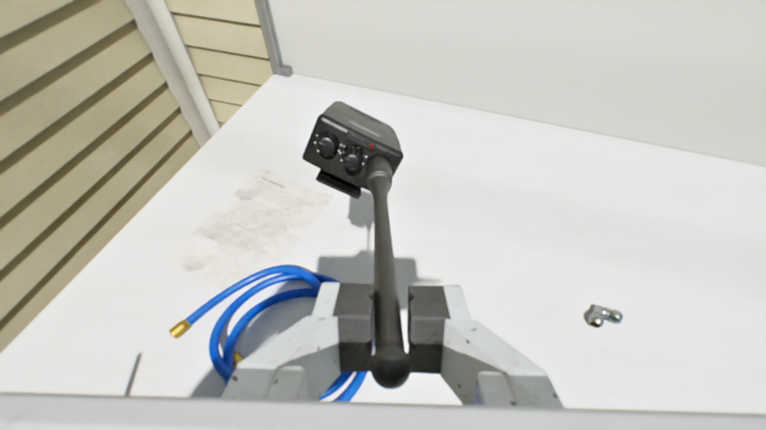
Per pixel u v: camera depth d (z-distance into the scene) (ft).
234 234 2.528
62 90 3.303
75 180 3.601
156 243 2.485
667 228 2.546
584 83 2.910
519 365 0.235
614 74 2.787
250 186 2.808
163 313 2.173
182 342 2.066
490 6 2.721
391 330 0.283
